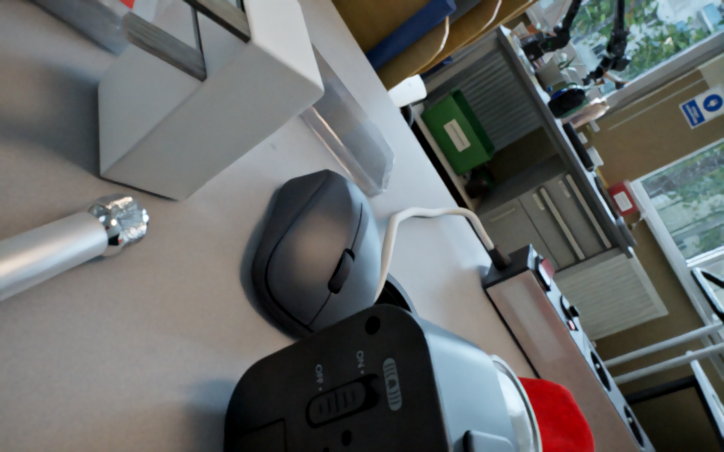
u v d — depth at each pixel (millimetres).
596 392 449
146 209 188
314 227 219
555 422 345
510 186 2740
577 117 2538
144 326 165
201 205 213
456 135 2635
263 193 252
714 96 2693
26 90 170
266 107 167
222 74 150
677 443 3369
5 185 150
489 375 160
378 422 135
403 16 523
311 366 157
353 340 151
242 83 155
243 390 172
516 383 239
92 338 149
